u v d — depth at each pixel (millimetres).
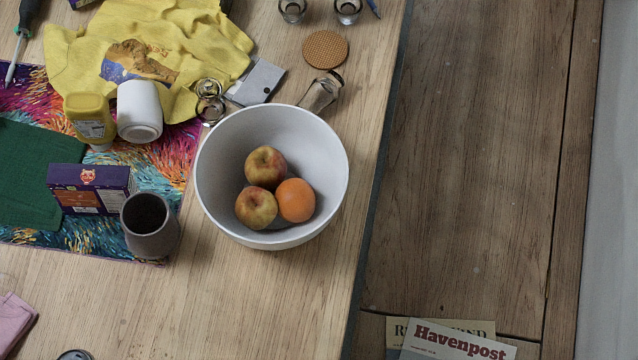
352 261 1662
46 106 1786
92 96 1628
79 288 1642
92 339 1606
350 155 1745
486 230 2008
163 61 1812
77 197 1624
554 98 2136
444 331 1910
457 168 2066
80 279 1649
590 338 1788
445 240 1999
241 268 1657
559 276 1967
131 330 1612
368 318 1931
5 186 1714
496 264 1977
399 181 2054
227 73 1802
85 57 1811
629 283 1573
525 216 2021
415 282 1962
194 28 1828
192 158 1742
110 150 1748
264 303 1631
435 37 2201
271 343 1603
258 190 1643
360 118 1776
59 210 1692
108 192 1600
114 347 1600
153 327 1614
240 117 1664
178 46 1808
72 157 1736
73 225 1688
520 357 1898
